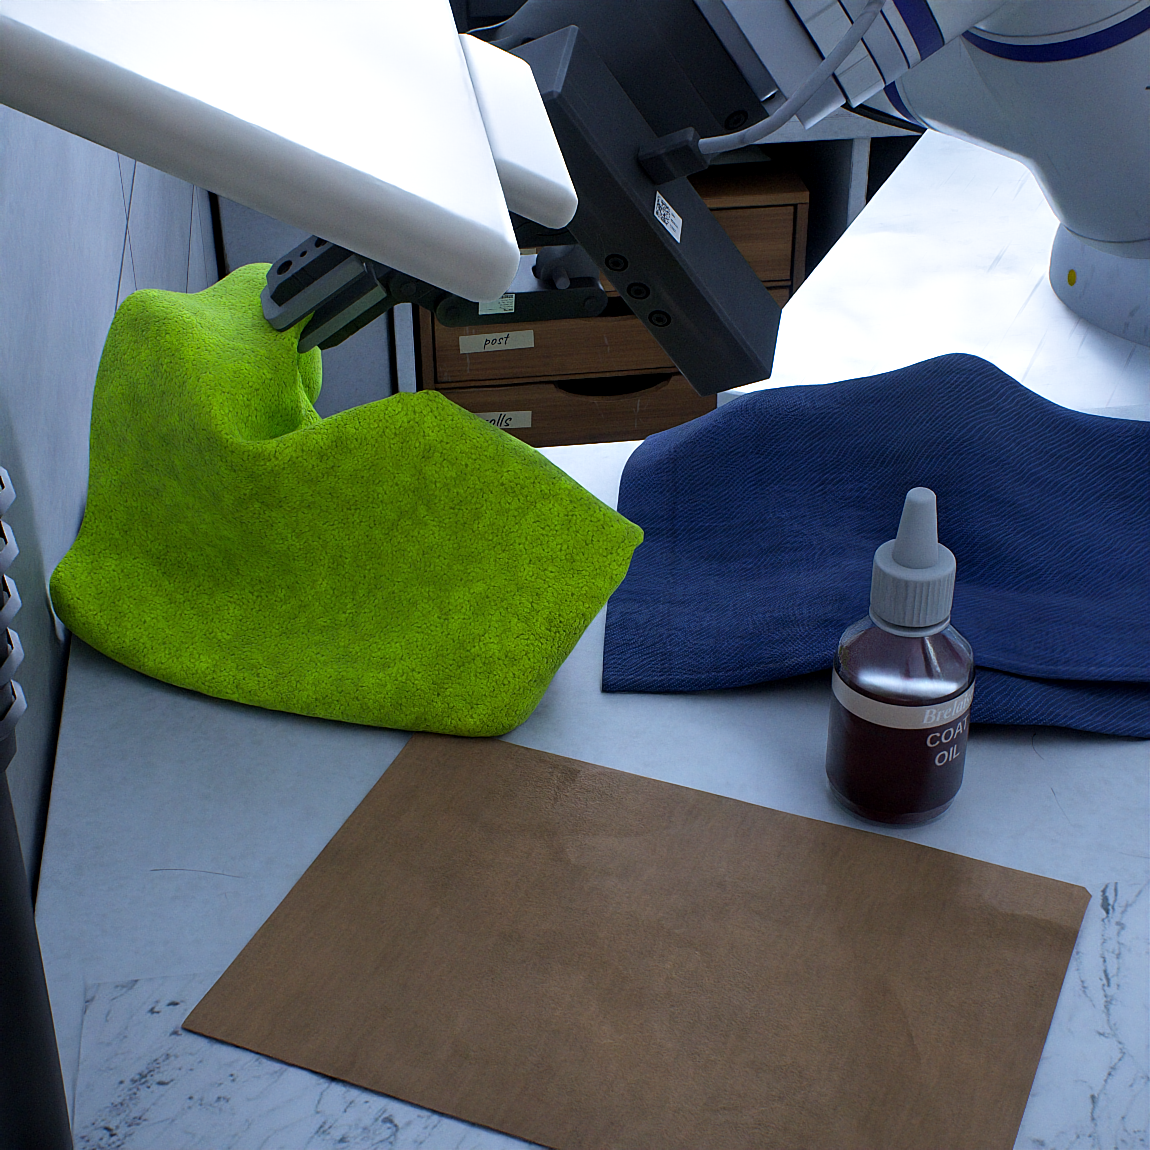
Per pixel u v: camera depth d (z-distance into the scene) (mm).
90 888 597
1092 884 593
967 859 601
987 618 688
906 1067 531
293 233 1894
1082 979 560
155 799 632
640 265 583
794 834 612
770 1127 514
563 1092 524
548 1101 522
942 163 1307
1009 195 1260
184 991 559
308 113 127
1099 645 679
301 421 675
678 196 584
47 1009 200
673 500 766
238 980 560
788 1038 540
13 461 641
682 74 608
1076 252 1108
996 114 702
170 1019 550
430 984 558
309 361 716
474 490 643
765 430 779
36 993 197
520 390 2040
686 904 586
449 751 648
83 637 689
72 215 842
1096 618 696
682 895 590
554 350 2020
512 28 624
